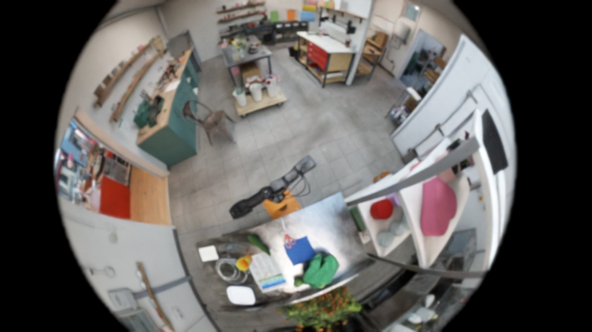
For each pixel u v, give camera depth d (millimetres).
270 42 3716
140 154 1331
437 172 250
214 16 2443
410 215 392
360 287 1229
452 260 465
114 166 1568
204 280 1311
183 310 704
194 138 2136
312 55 2448
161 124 1335
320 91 2683
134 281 405
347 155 2064
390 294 935
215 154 2136
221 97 2723
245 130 2306
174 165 2077
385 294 964
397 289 955
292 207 1768
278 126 2315
